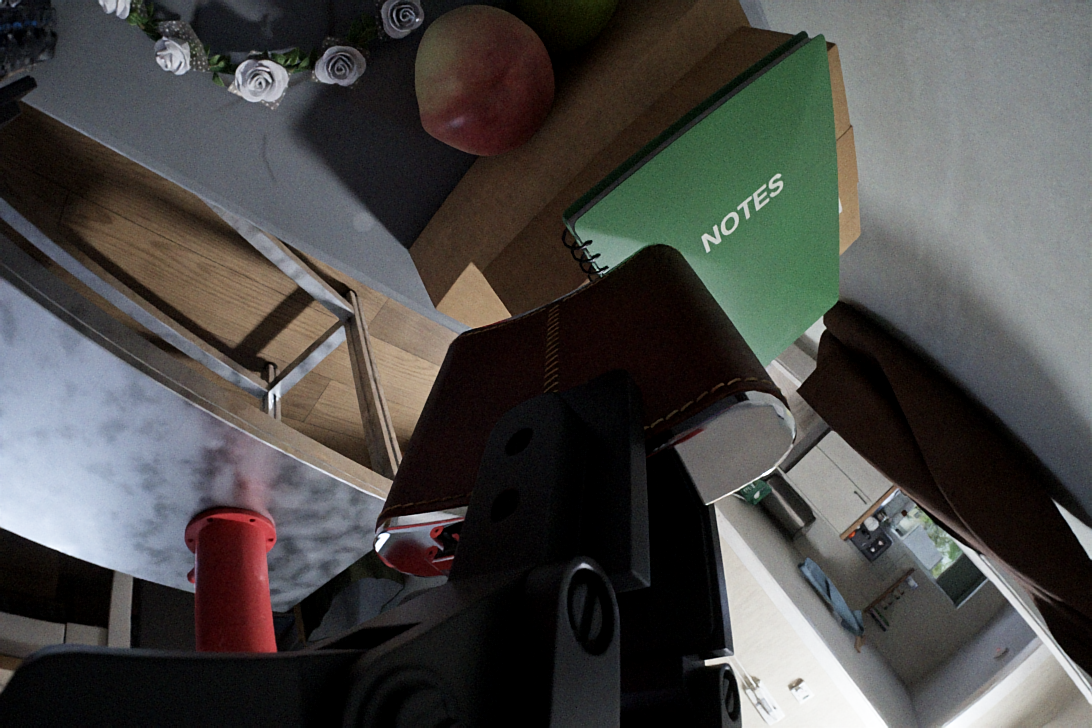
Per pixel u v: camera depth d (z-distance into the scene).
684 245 0.200
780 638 1.945
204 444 0.419
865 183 0.420
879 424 0.621
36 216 0.533
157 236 0.779
